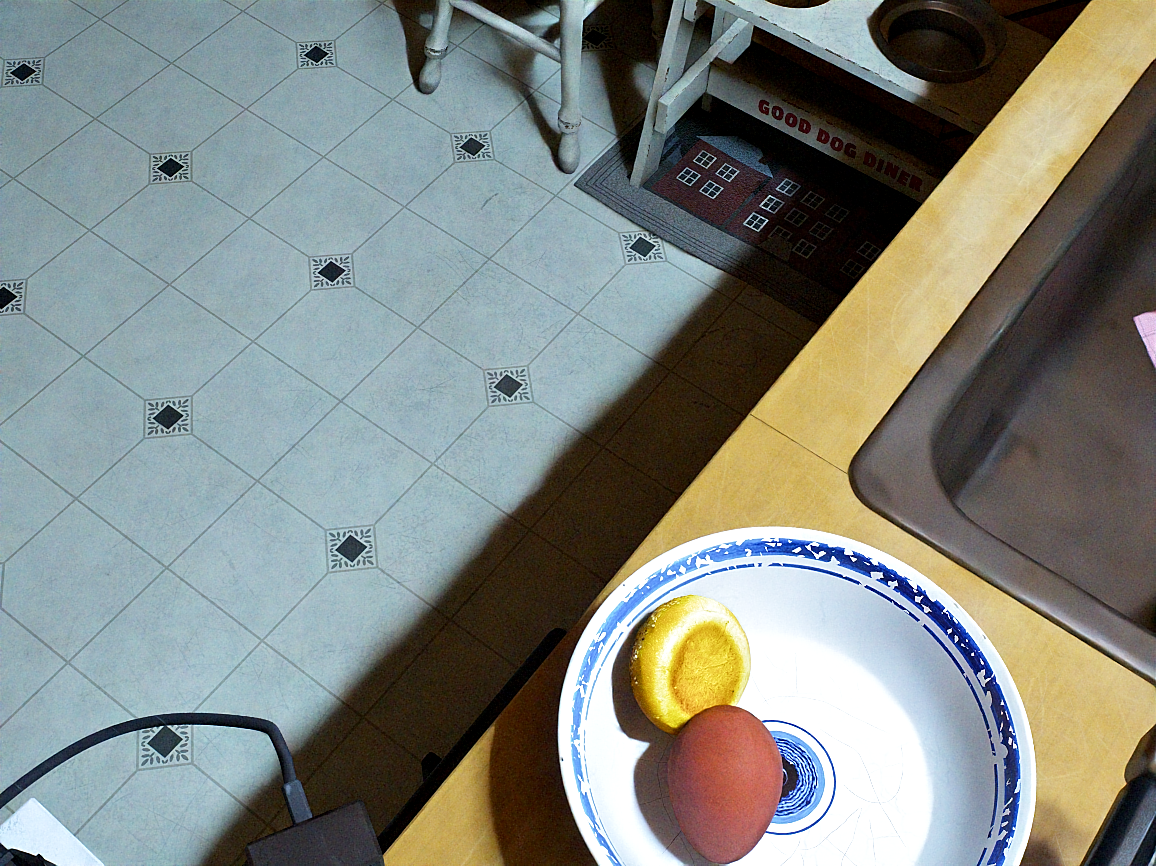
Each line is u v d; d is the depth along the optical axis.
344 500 1.894
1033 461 1.130
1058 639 0.822
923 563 0.845
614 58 2.398
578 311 2.093
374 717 1.728
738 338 2.081
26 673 1.735
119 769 1.675
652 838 0.732
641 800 0.743
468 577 1.840
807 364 0.922
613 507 1.911
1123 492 1.119
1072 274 1.099
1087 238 1.059
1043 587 0.837
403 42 2.391
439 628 1.798
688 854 0.729
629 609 0.749
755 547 0.770
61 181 2.178
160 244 2.120
